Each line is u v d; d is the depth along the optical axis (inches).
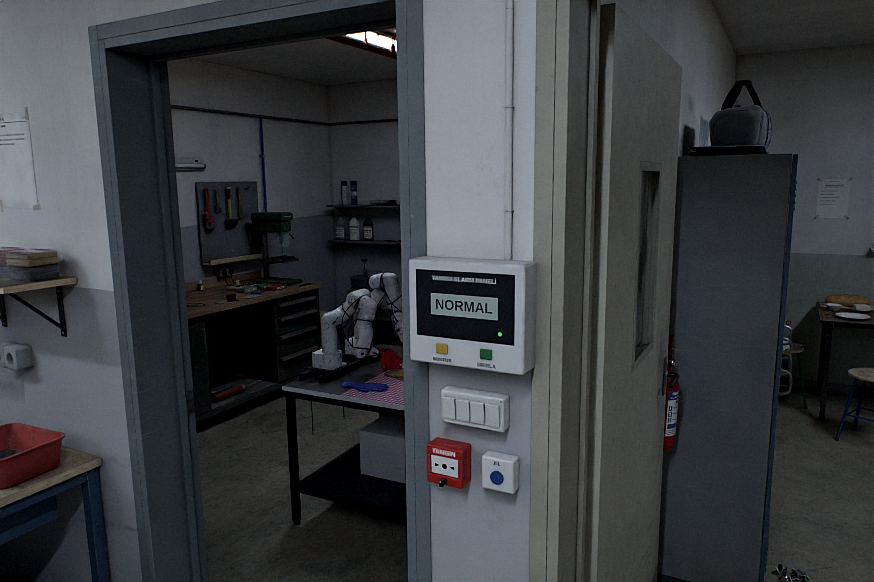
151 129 76.41
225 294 196.87
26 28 76.71
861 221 195.16
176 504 83.51
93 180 75.19
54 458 79.09
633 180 65.28
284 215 210.04
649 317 80.74
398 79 54.05
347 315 134.49
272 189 232.42
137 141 74.89
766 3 142.99
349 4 55.17
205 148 204.66
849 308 187.60
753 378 95.84
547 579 54.70
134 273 75.75
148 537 80.63
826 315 182.32
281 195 236.75
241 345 208.76
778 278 92.22
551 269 50.31
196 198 202.92
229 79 211.32
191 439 84.93
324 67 215.24
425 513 59.71
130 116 73.88
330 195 262.01
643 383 77.94
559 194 49.06
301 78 237.22
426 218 55.02
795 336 208.39
